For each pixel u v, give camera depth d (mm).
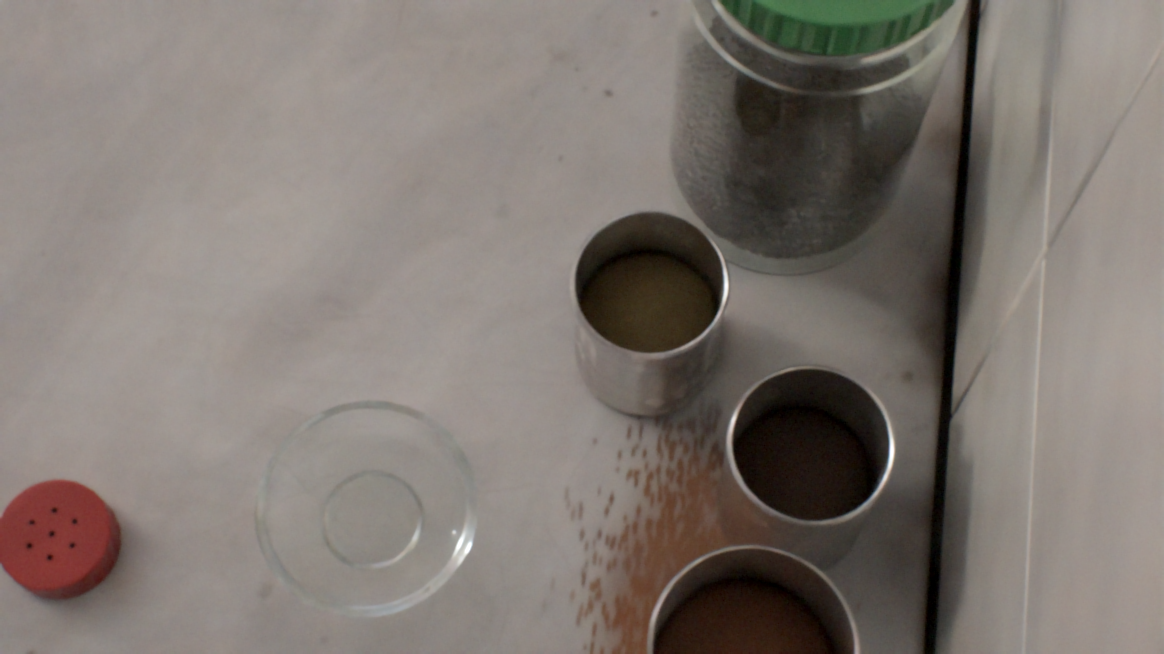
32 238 715
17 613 670
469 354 698
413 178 721
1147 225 415
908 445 685
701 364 656
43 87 735
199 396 694
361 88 733
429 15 743
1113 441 422
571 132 726
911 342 698
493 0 745
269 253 712
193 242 714
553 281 707
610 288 664
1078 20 525
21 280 709
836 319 701
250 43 740
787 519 597
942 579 649
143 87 734
